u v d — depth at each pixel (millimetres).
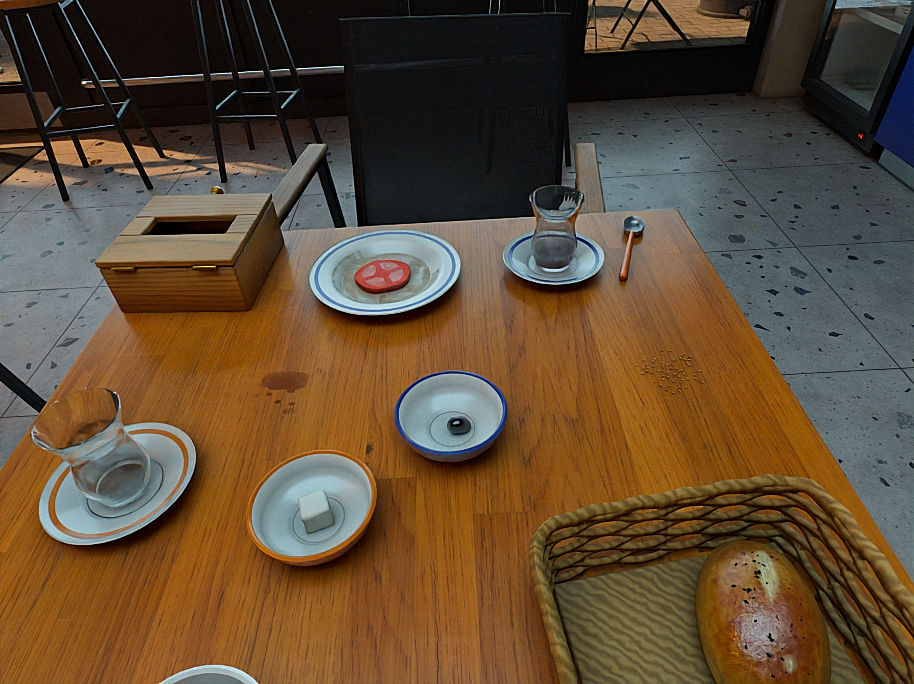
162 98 3087
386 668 360
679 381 531
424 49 1224
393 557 415
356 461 442
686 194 2324
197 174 2686
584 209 960
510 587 395
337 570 410
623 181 2433
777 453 466
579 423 499
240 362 579
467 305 630
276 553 388
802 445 471
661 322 594
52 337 1831
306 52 2961
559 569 384
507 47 1204
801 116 2855
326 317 627
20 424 1557
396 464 476
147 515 435
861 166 2432
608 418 502
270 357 582
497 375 548
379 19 1207
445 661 362
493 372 551
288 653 370
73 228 2356
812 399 1490
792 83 3016
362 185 1356
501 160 1303
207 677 314
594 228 737
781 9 2811
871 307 1750
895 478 1304
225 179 2601
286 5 2823
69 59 2934
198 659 370
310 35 2911
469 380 509
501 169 1311
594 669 350
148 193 2563
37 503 464
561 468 466
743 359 548
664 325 590
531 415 509
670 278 650
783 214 2175
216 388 553
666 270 661
